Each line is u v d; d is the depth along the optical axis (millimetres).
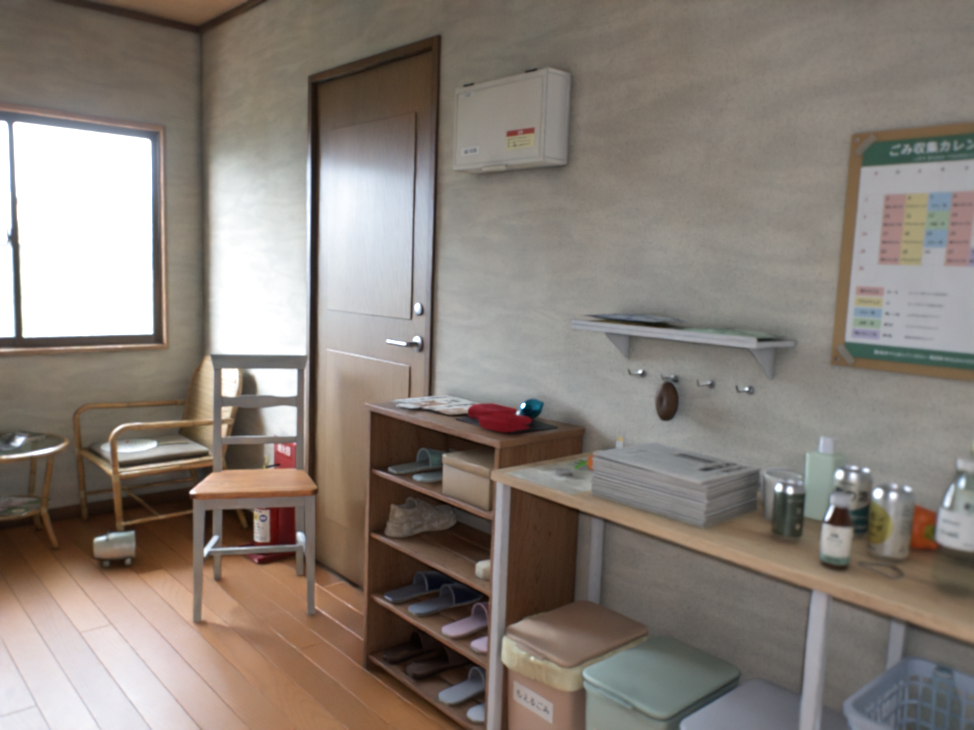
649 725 1566
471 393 2502
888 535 1333
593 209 2082
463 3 2426
